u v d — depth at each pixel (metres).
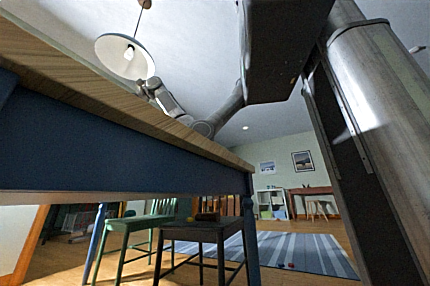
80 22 1.516
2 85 0.133
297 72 0.456
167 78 2.259
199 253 1.085
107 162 0.214
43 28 1.552
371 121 0.260
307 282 1.012
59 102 0.181
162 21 1.540
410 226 0.213
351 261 1.287
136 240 2.352
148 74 1.238
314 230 2.454
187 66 2.072
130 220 1.116
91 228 2.572
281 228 2.722
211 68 2.122
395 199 0.230
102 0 1.360
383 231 0.254
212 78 2.299
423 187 0.201
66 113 0.185
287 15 0.311
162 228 0.814
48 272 1.355
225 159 0.498
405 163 0.218
